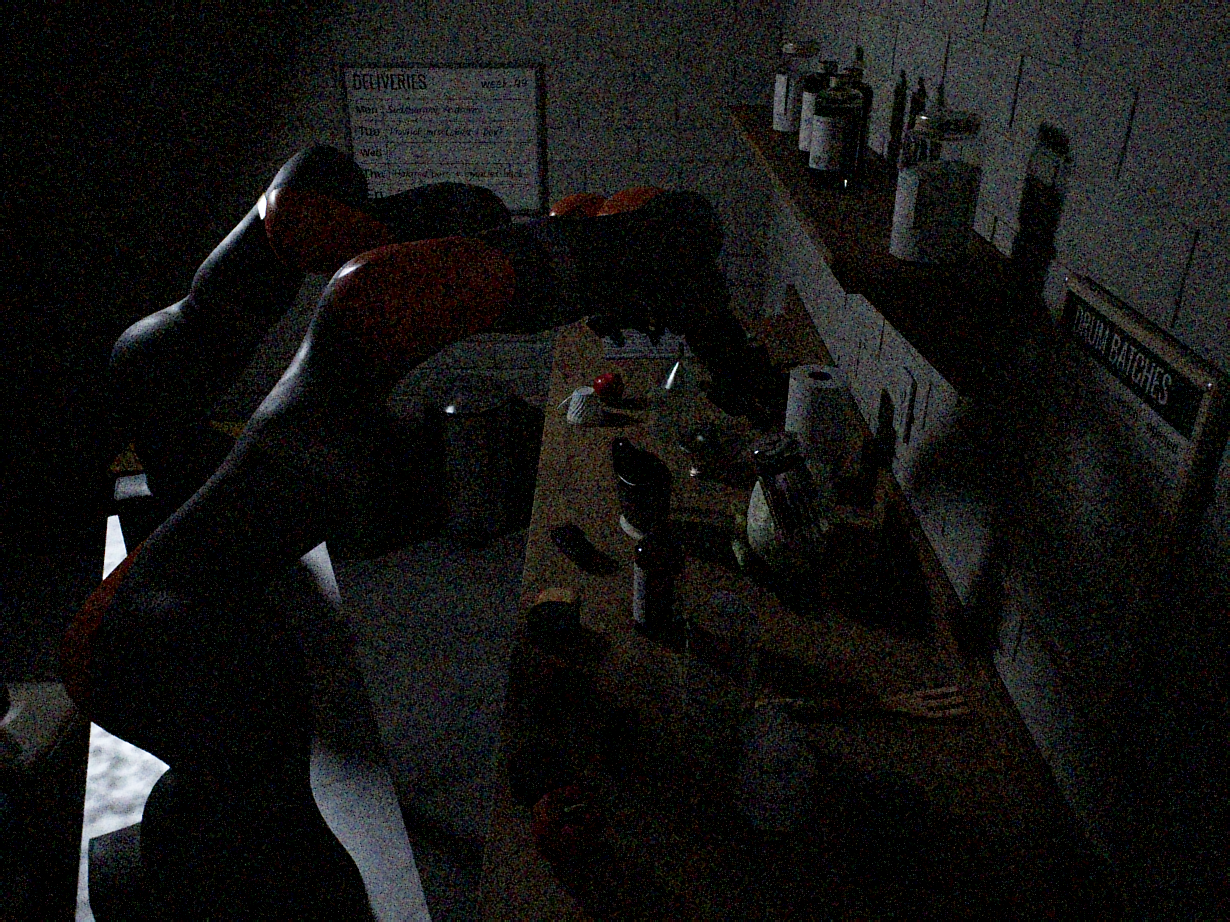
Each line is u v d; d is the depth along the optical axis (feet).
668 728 4.327
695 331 4.362
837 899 3.556
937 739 4.270
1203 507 2.770
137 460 10.077
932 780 4.061
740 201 10.295
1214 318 2.716
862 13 6.541
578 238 3.865
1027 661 3.928
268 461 3.154
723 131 9.985
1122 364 3.136
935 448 5.053
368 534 10.503
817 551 5.126
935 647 4.826
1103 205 3.336
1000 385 4.242
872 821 3.523
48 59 9.694
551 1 9.433
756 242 10.502
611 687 4.565
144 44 9.620
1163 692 2.989
